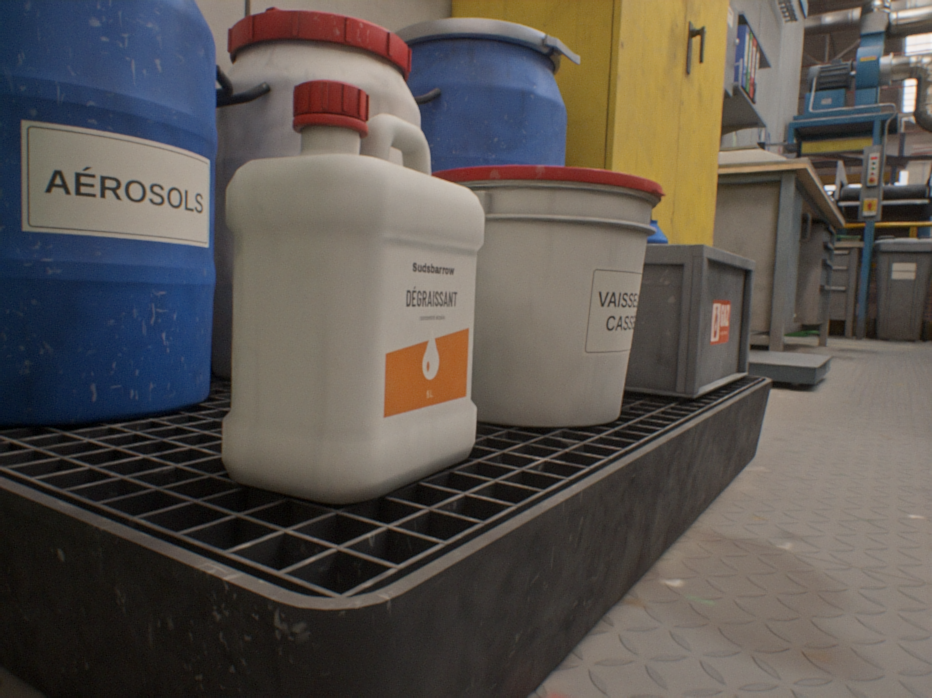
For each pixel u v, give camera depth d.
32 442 0.584
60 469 0.524
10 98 0.585
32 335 0.608
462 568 0.357
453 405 0.526
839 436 1.508
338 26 0.922
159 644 0.363
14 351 0.605
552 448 0.624
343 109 0.443
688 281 0.918
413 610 0.324
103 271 0.631
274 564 0.383
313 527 0.407
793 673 0.532
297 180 0.419
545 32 1.559
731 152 3.079
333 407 0.422
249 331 0.449
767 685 0.513
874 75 5.963
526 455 0.593
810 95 6.335
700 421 0.790
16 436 0.612
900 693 0.510
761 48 3.816
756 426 1.192
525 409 0.711
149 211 0.661
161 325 0.684
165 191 0.676
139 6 0.638
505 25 1.199
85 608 0.405
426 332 0.481
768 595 0.672
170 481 0.512
